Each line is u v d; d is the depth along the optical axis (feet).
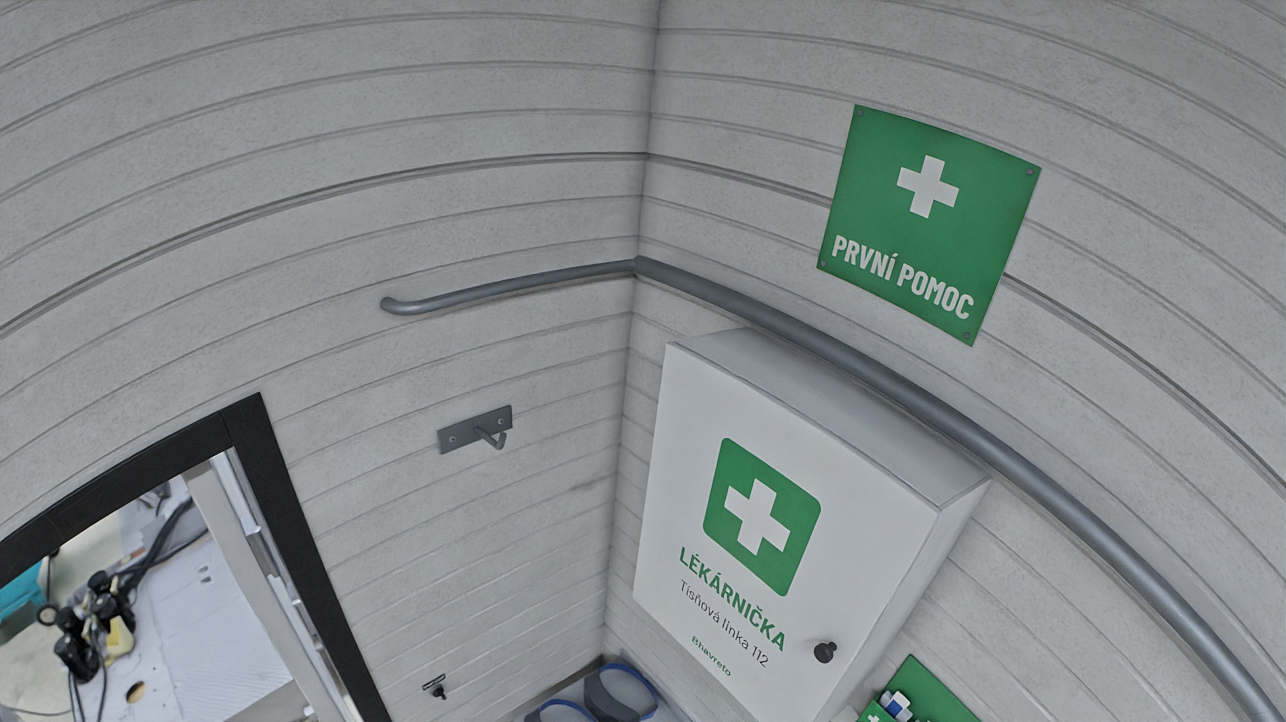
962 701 2.195
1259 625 0.990
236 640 8.637
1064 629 1.638
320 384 1.871
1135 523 1.243
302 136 1.092
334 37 0.849
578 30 1.170
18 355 0.996
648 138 1.713
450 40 1.035
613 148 1.697
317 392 1.888
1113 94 0.503
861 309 1.618
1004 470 1.417
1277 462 0.752
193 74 0.711
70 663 7.597
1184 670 1.283
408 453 2.386
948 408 1.477
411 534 2.751
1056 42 0.496
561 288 2.177
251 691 8.130
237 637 8.670
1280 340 0.574
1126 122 0.540
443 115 1.280
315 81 0.955
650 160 1.802
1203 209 0.543
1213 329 0.730
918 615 2.184
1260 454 0.789
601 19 1.154
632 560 3.780
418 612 3.191
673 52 1.313
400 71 1.066
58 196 0.739
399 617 3.119
